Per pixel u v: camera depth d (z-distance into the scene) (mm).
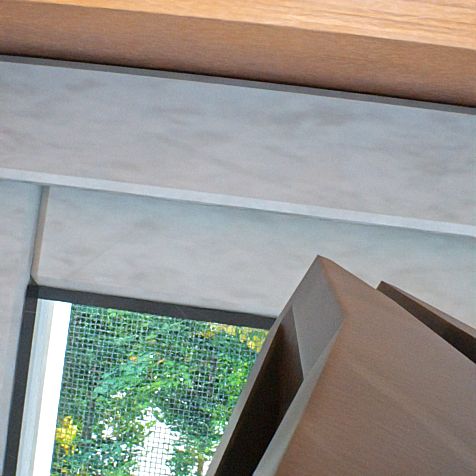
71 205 259
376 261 253
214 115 244
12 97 248
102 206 258
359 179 241
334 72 227
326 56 213
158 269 256
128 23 206
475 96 231
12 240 259
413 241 252
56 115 247
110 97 246
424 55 201
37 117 247
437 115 240
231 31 203
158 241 257
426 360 61
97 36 221
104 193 258
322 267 94
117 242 258
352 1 171
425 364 59
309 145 242
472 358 88
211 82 245
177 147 244
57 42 232
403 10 172
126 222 258
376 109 241
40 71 248
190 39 214
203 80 245
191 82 245
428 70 213
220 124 244
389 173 240
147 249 257
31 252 261
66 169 246
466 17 171
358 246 253
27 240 260
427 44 192
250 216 255
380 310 78
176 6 189
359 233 253
